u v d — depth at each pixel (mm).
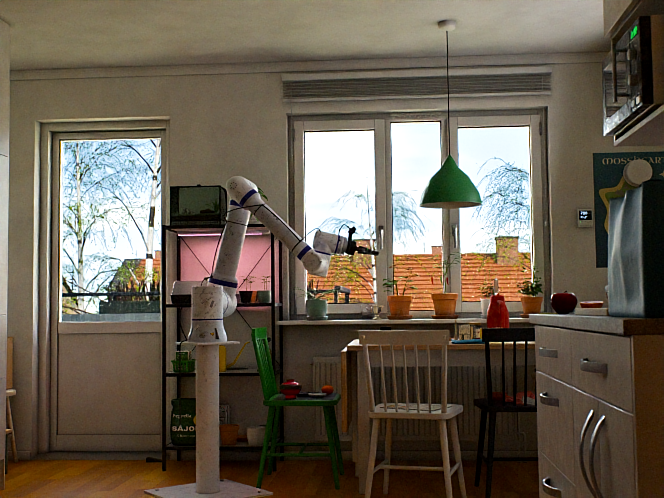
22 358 5575
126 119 5688
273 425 5062
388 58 5506
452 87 5491
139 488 4611
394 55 5442
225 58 5463
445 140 5564
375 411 4062
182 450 5466
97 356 5714
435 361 4417
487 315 4810
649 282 1701
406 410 4019
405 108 5504
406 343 3953
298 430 5423
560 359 2413
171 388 5495
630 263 1789
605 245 5362
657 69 2412
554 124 5432
